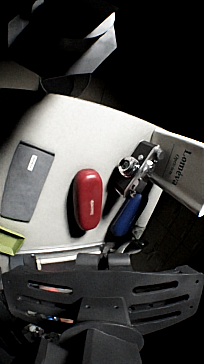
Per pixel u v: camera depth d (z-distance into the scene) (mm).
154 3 506
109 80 883
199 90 924
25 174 250
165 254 1569
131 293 72
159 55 893
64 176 299
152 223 1811
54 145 259
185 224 1379
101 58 200
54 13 80
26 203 278
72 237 397
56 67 180
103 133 292
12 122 202
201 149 233
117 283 73
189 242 1305
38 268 371
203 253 1418
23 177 251
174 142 291
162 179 323
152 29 715
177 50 908
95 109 259
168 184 307
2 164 226
